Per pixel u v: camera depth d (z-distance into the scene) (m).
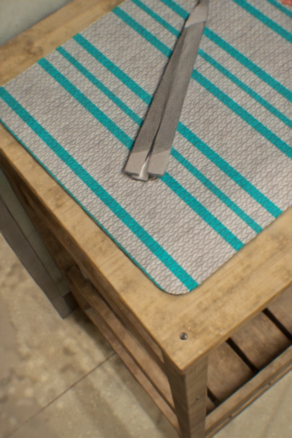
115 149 0.554
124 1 0.633
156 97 0.566
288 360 1.060
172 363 0.480
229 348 1.167
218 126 0.555
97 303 0.996
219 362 1.156
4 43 0.633
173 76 0.575
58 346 1.257
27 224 0.920
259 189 0.524
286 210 0.516
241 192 0.524
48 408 1.204
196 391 0.615
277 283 0.489
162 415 1.180
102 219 0.523
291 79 0.572
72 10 0.638
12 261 1.351
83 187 0.539
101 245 0.516
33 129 0.571
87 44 0.611
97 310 0.991
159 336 0.477
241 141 0.546
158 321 0.483
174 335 0.477
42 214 0.743
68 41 0.615
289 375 1.194
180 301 0.489
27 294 1.313
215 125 0.556
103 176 0.542
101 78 0.591
